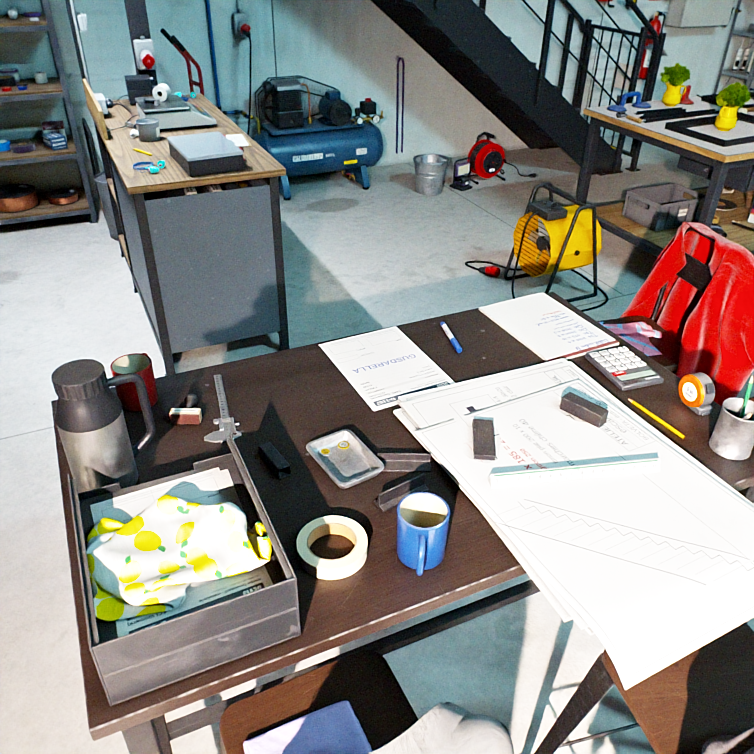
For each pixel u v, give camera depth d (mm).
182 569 973
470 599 2196
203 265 2996
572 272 4245
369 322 3686
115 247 4465
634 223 4337
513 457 1283
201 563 980
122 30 4673
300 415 1419
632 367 1561
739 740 955
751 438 1291
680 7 6283
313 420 1405
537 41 6021
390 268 4257
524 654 2034
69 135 4837
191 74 4705
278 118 5026
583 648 2054
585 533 1126
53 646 2035
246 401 1457
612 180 5761
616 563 1074
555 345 1653
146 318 3689
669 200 4535
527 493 1203
